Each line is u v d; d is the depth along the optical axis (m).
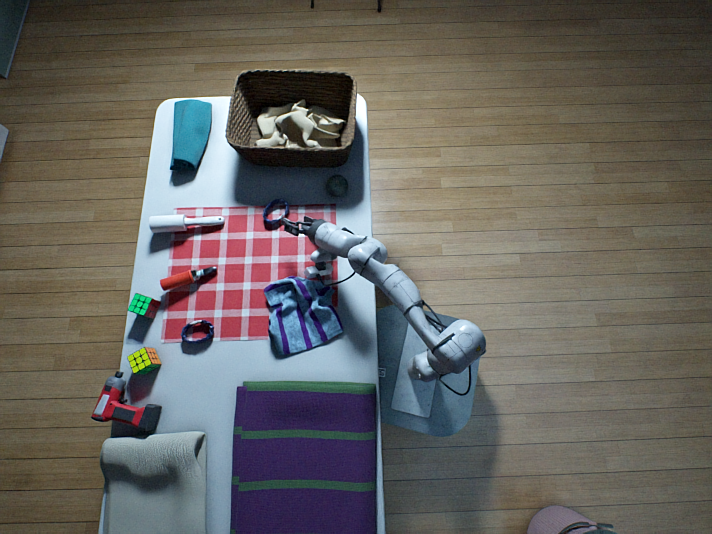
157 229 1.210
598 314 1.913
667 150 2.176
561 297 1.940
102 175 2.159
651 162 2.155
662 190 2.105
